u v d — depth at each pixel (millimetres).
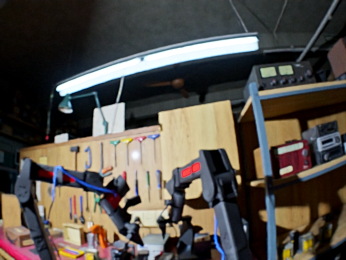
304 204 854
